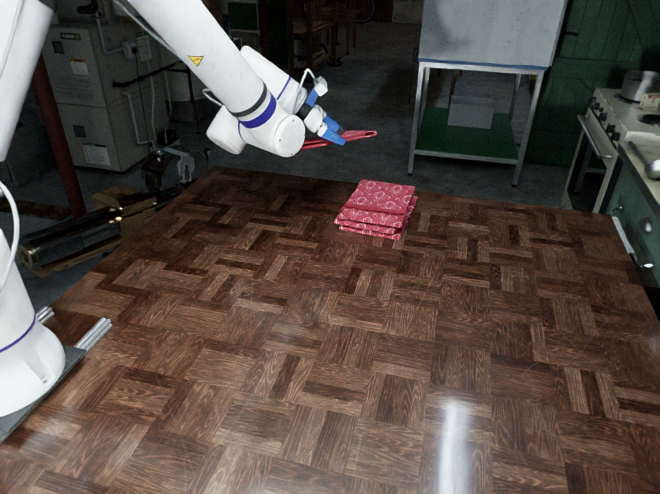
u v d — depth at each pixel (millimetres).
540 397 898
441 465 779
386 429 834
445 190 3687
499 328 1053
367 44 8454
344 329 1041
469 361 970
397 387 911
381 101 5605
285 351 984
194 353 974
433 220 1445
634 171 1854
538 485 753
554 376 941
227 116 1230
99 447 794
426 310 1099
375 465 777
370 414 859
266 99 1079
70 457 778
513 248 1324
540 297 1147
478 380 929
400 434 826
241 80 1009
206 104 5058
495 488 748
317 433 824
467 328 1051
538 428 841
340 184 1639
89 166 3787
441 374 940
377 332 1036
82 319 1052
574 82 3722
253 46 5857
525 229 1411
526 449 806
